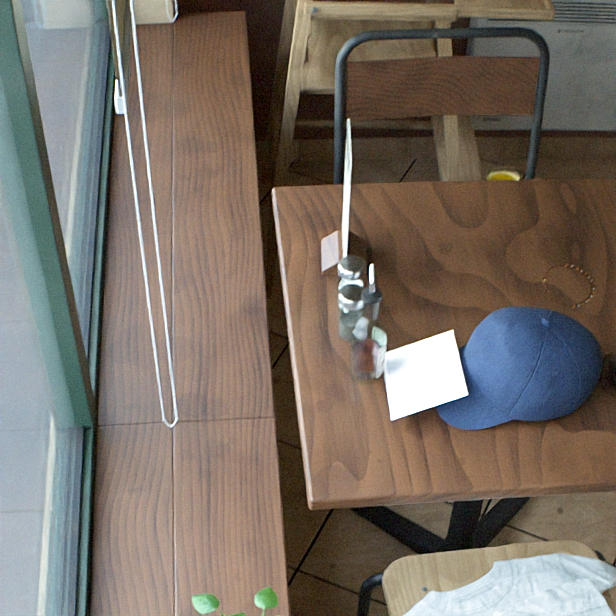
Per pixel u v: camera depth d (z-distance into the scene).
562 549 1.928
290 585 2.419
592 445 1.674
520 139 3.168
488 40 2.788
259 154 3.148
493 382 1.638
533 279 1.863
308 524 2.504
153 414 1.839
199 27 2.465
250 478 1.773
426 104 2.234
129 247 2.054
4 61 1.235
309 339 1.774
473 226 1.931
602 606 1.854
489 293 1.841
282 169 2.577
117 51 1.358
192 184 2.155
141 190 2.143
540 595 1.865
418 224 1.929
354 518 2.515
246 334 1.939
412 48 2.553
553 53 2.828
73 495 1.704
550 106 2.969
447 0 2.780
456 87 2.213
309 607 2.391
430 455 1.655
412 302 1.825
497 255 1.892
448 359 1.692
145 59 2.391
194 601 1.373
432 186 1.987
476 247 1.901
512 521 2.521
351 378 1.732
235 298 1.986
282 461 2.595
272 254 2.770
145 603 1.648
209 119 2.271
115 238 2.067
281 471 2.580
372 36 2.097
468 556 1.915
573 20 2.744
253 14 2.779
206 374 1.888
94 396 1.824
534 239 1.918
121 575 1.673
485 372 1.642
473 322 1.804
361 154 3.174
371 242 1.901
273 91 2.850
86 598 1.623
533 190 1.990
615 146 3.197
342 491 1.617
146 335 1.934
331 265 1.836
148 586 1.664
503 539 2.495
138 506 1.740
